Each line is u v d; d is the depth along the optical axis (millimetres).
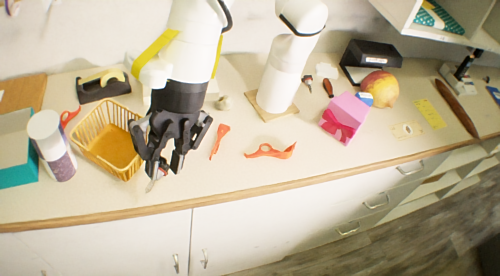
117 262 851
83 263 792
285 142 812
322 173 777
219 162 736
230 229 873
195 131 490
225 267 1234
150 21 796
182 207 662
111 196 626
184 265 1049
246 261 1249
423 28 725
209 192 684
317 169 781
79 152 668
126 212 613
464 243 1816
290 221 982
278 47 703
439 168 1292
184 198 663
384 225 1795
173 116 430
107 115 749
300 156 795
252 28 933
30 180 580
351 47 992
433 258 1707
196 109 417
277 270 1516
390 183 1094
